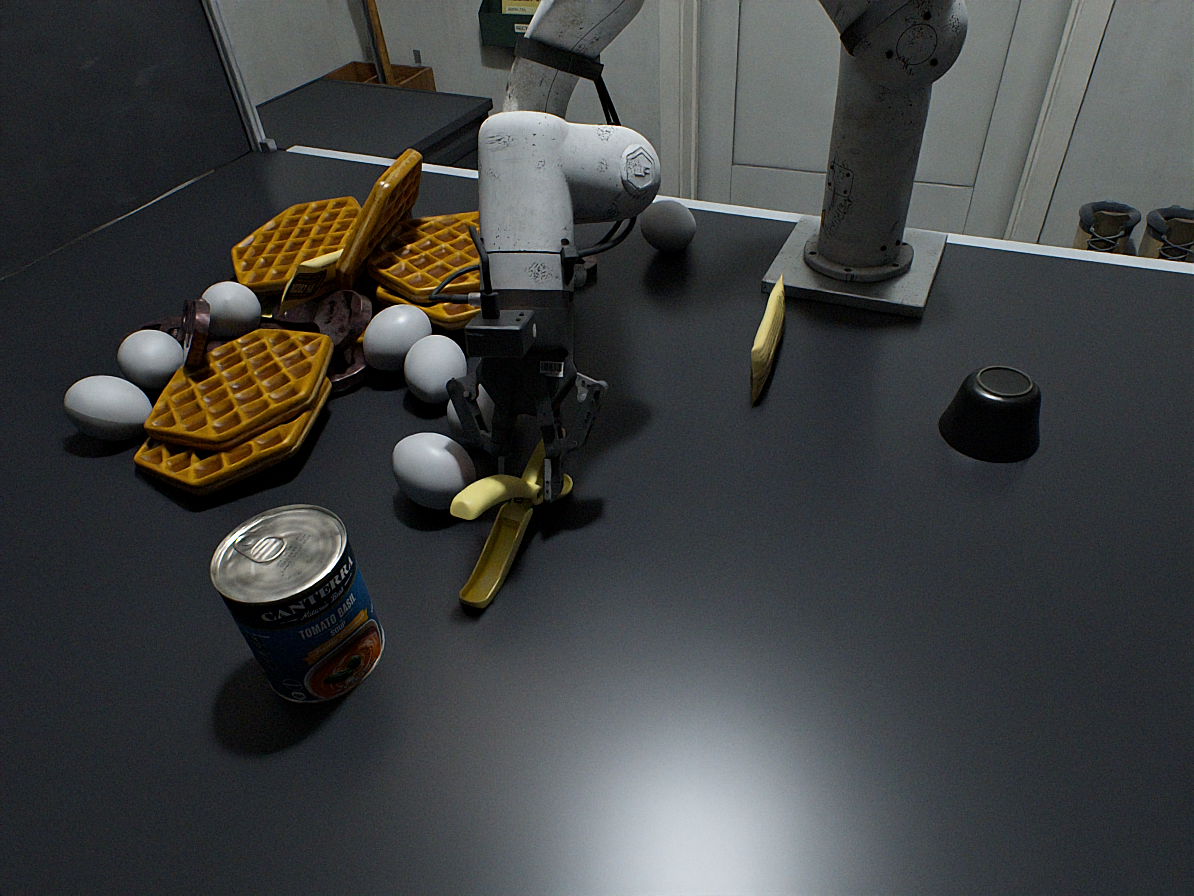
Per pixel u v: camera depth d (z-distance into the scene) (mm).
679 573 663
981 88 2142
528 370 667
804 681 582
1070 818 501
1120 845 488
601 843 506
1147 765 523
